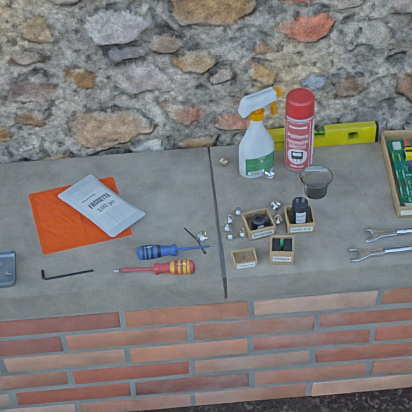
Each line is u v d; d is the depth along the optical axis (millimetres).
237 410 2431
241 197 2244
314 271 2084
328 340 2296
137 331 2214
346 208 2208
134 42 2181
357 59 2256
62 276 2092
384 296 2197
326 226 2171
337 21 2173
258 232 2135
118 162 2342
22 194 2277
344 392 2451
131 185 2285
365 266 2088
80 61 2192
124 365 2304
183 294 2100
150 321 2190
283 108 2338
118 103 2289
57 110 2286
